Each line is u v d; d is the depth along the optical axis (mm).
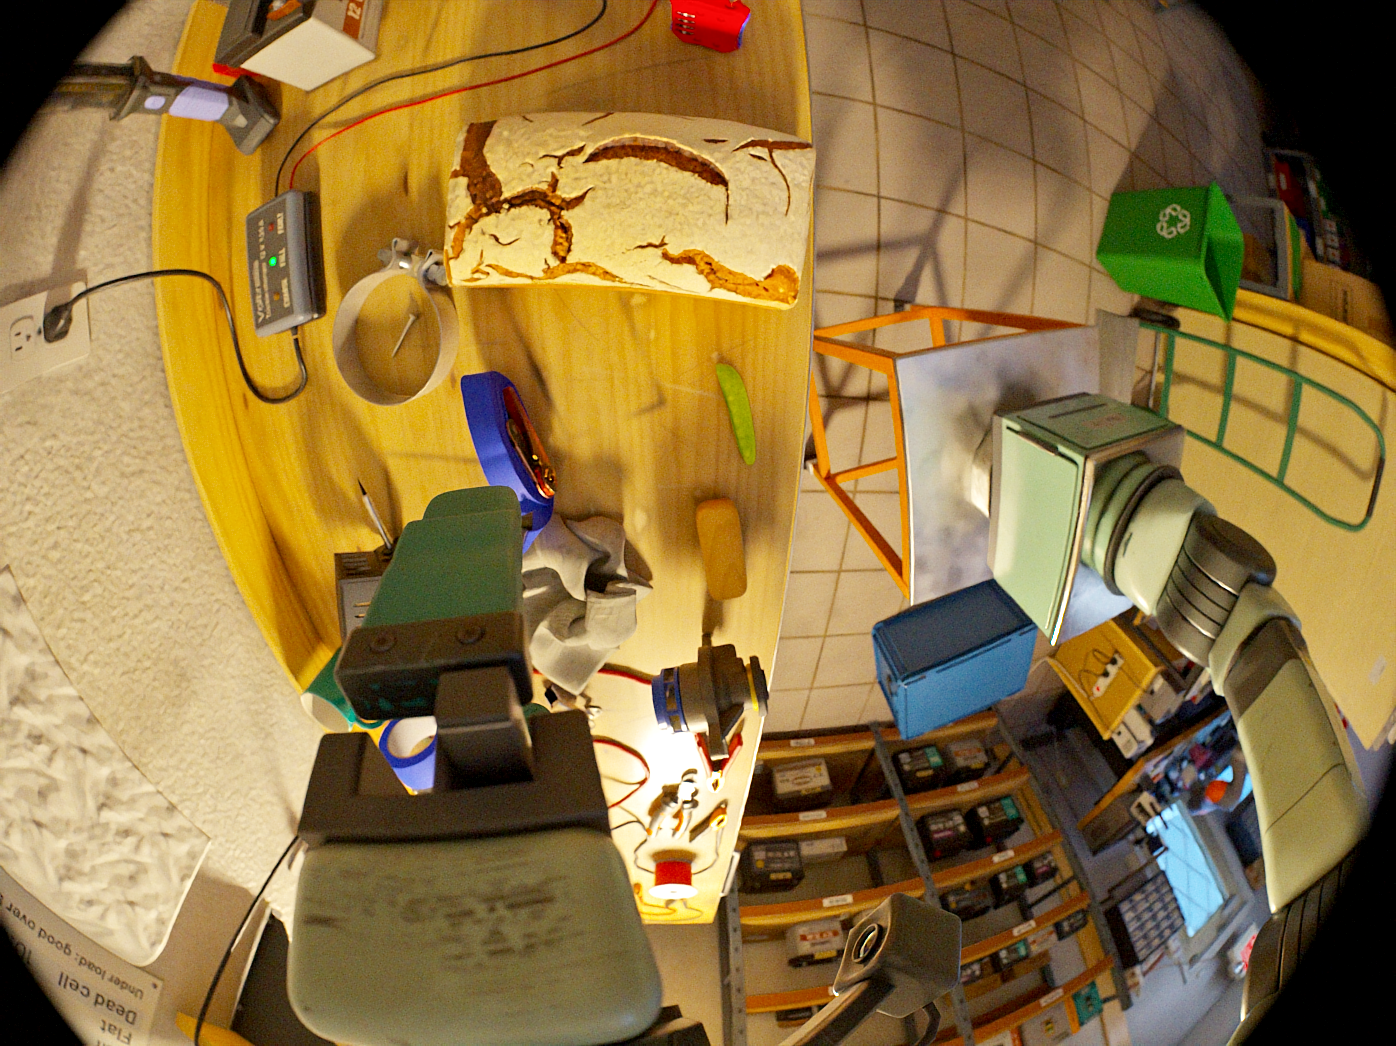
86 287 106
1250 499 590
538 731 64
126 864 91
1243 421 580
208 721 294
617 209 203
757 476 375
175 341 231
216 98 107
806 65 198
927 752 1819
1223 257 396
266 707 390
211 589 325
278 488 381
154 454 240
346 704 434
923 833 1481
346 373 301
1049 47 432
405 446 362
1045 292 949
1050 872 1082
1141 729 1041
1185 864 901
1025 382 476
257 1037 129
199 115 106
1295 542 383
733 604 443
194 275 186
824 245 976
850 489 1332
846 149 826
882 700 1839
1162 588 255
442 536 93
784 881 1420
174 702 252
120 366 177
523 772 59
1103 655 1340
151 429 232
